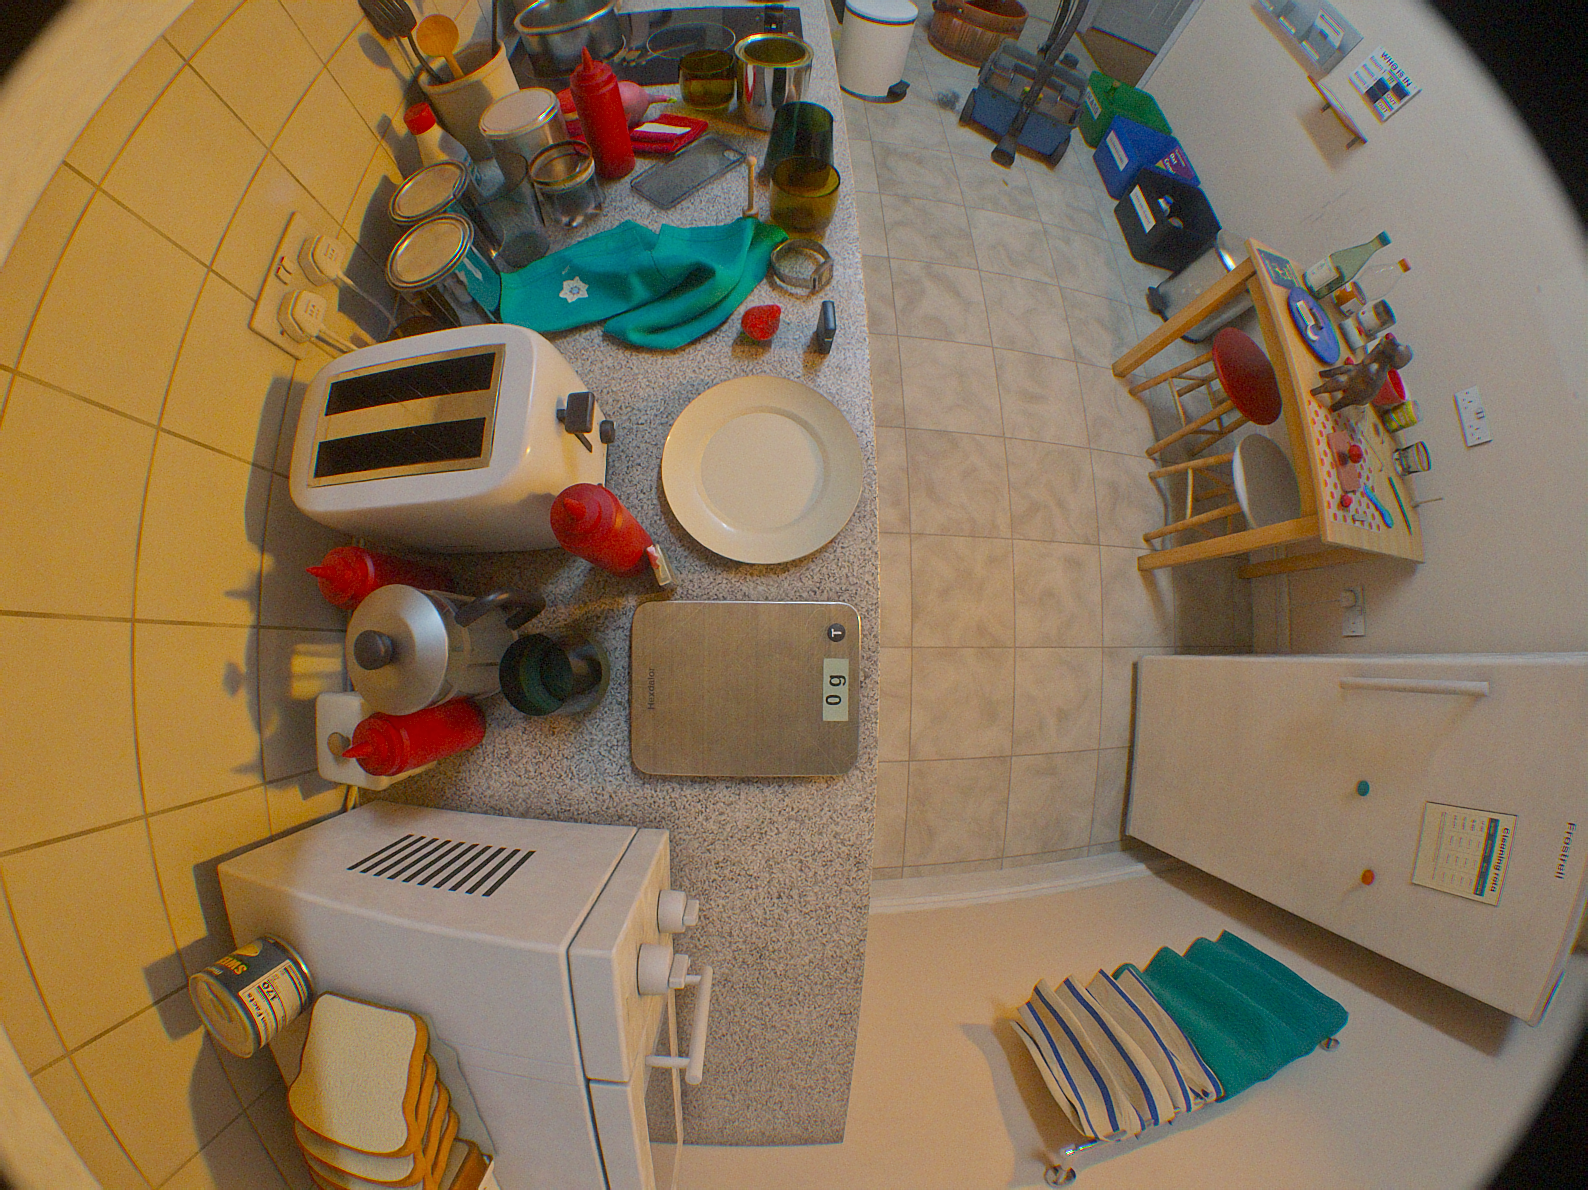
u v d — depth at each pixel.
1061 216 1.520
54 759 0.171
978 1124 0.543
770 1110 0.544
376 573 0.413
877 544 0.565
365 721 0.390
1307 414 0.741
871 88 1.473
